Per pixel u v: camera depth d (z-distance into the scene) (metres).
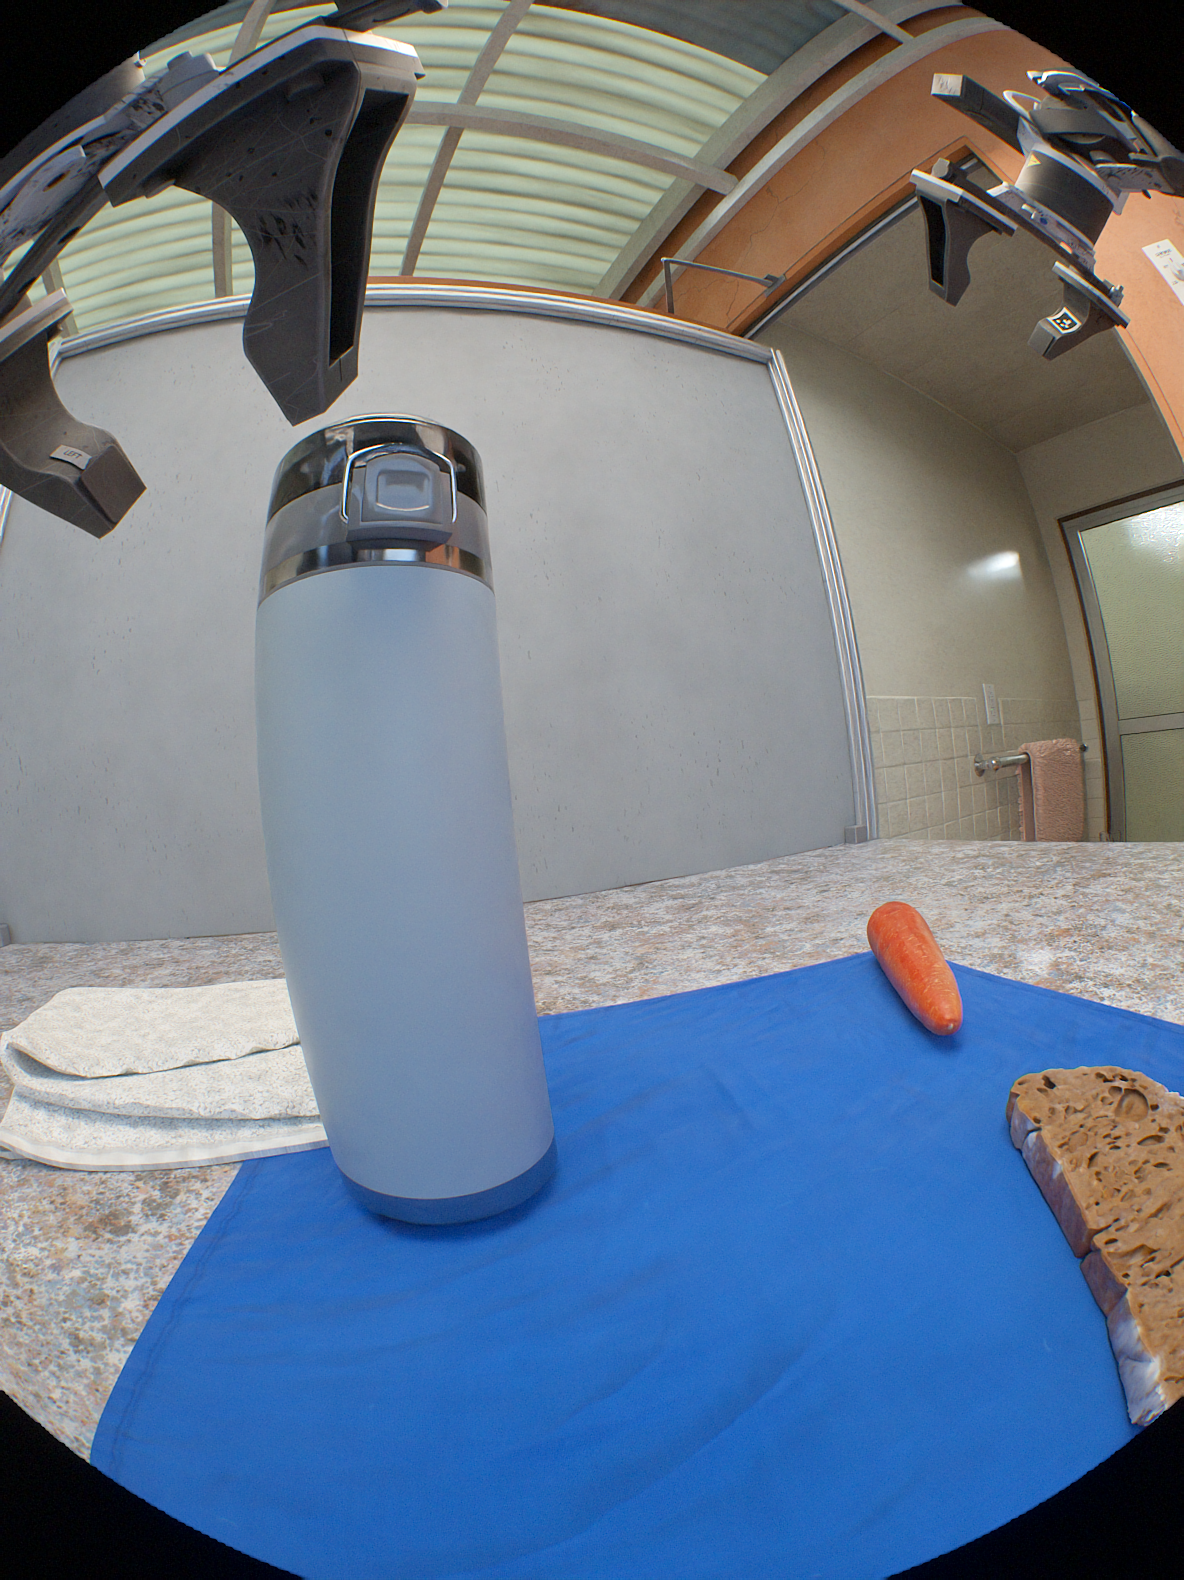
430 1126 0.141
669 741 0.839
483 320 0.773
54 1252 0.076
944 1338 0.069
